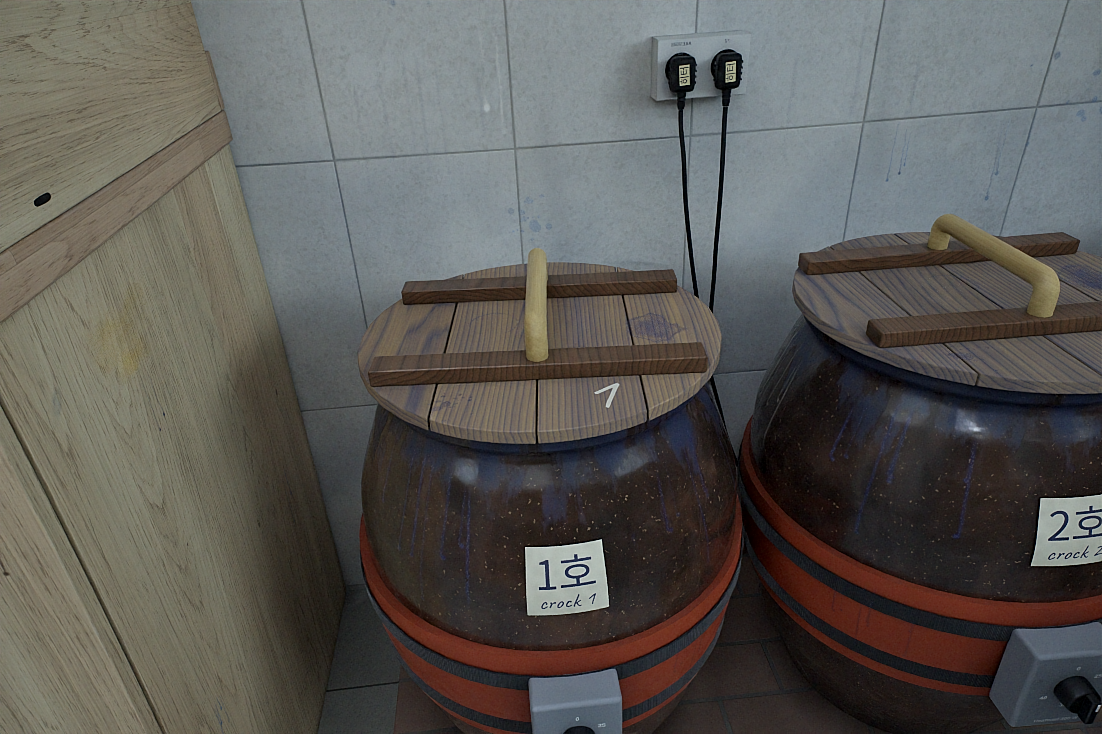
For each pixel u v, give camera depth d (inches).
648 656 29.74
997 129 42.80
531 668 29.05
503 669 29.30
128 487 25.97
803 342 35.01
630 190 42.47
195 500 31.10
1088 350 28.23
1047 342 28.90
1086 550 28.93
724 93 38.13
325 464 49.95
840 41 39.59
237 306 37.86
